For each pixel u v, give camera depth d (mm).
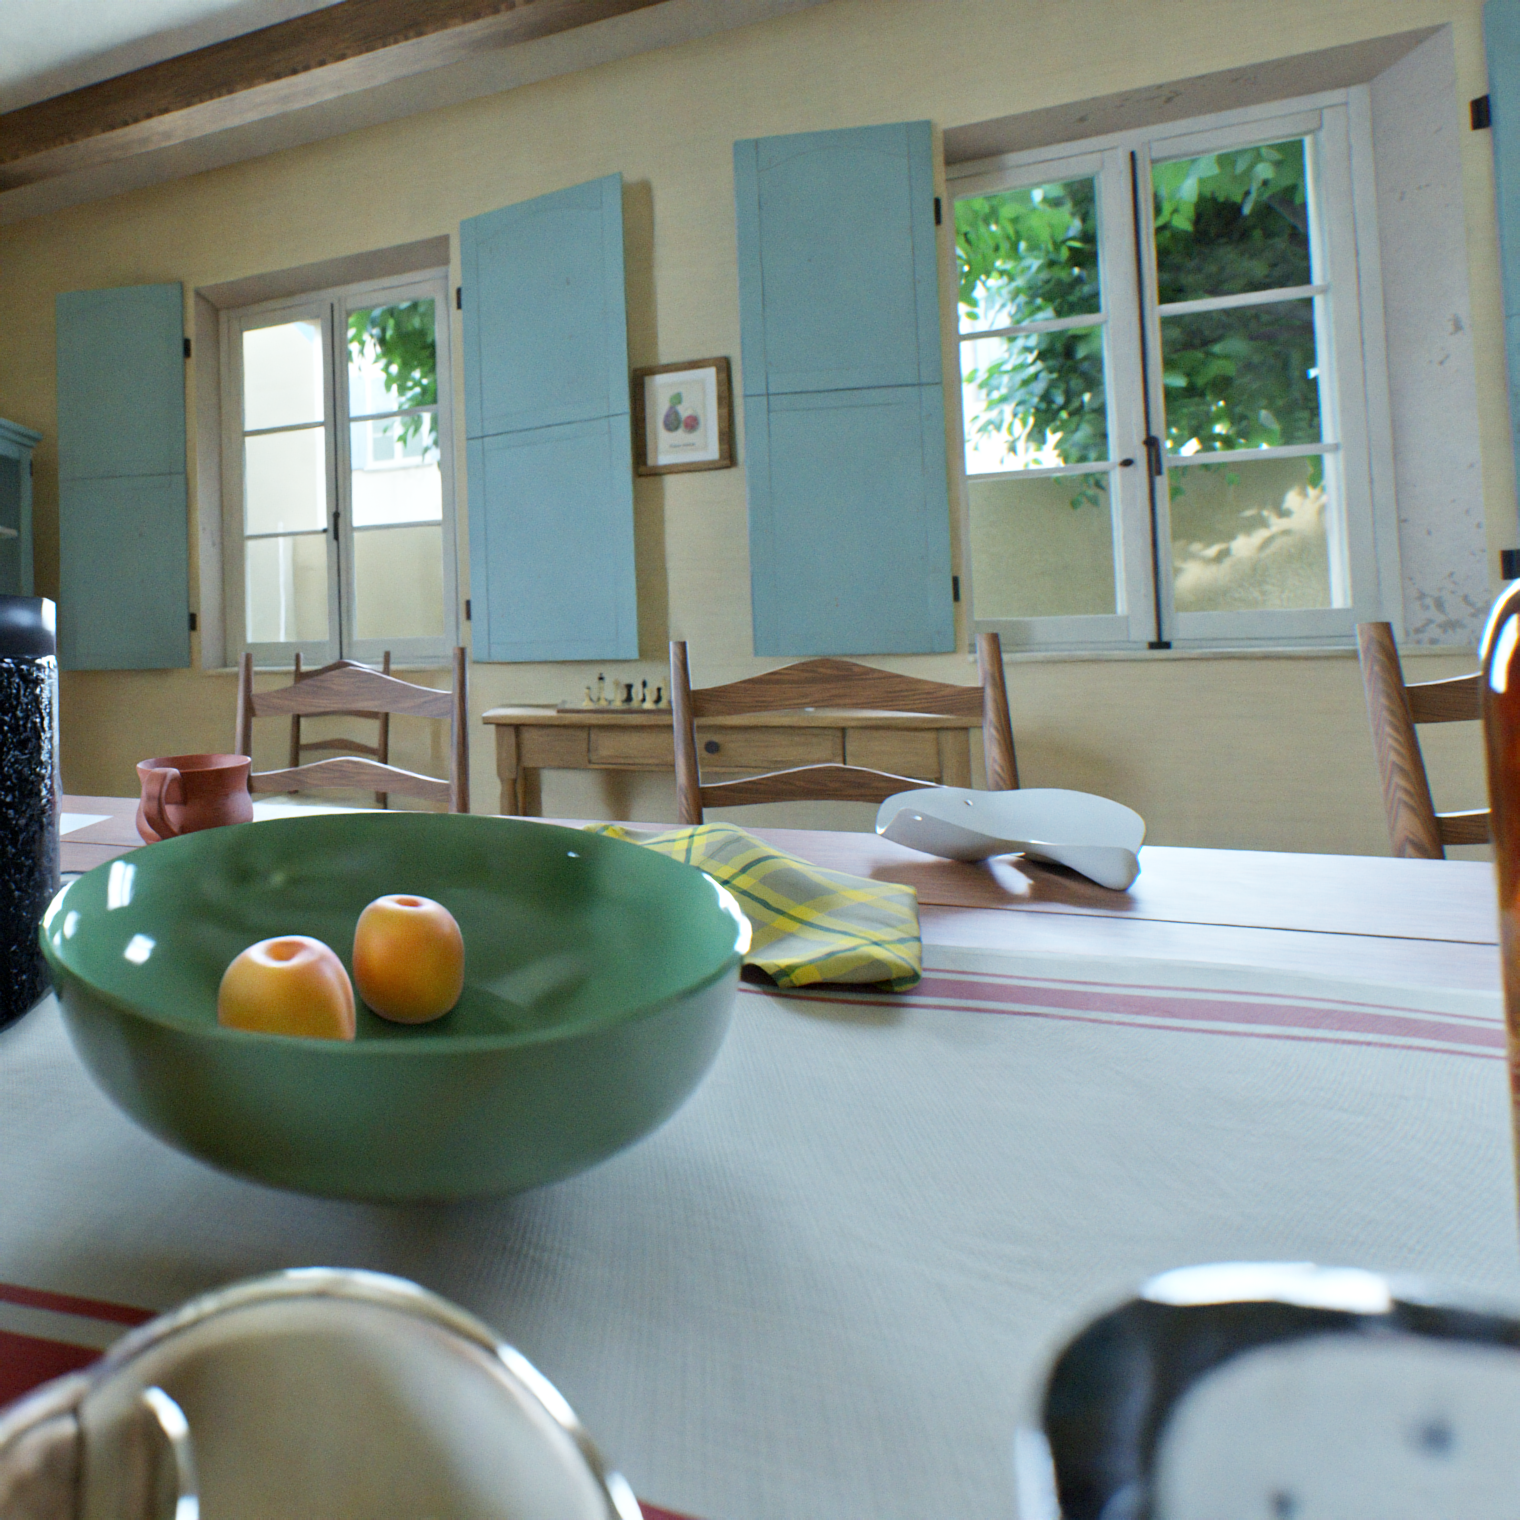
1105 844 532
